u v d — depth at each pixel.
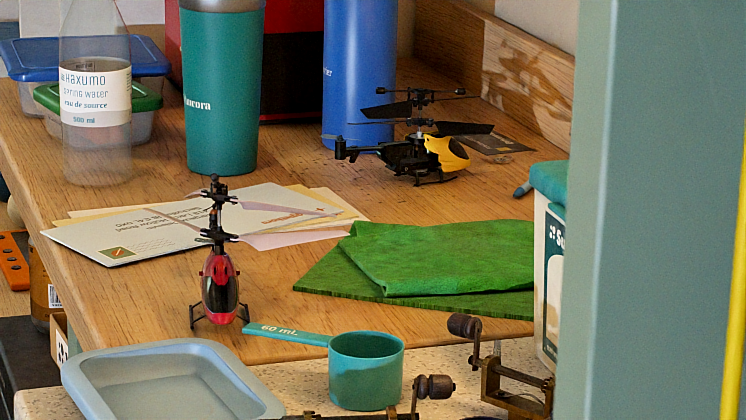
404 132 1.793
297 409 1.131
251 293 1.333
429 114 1.865
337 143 1.572
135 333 1.250
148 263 1.392
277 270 1.384
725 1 0.373
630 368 0.393
